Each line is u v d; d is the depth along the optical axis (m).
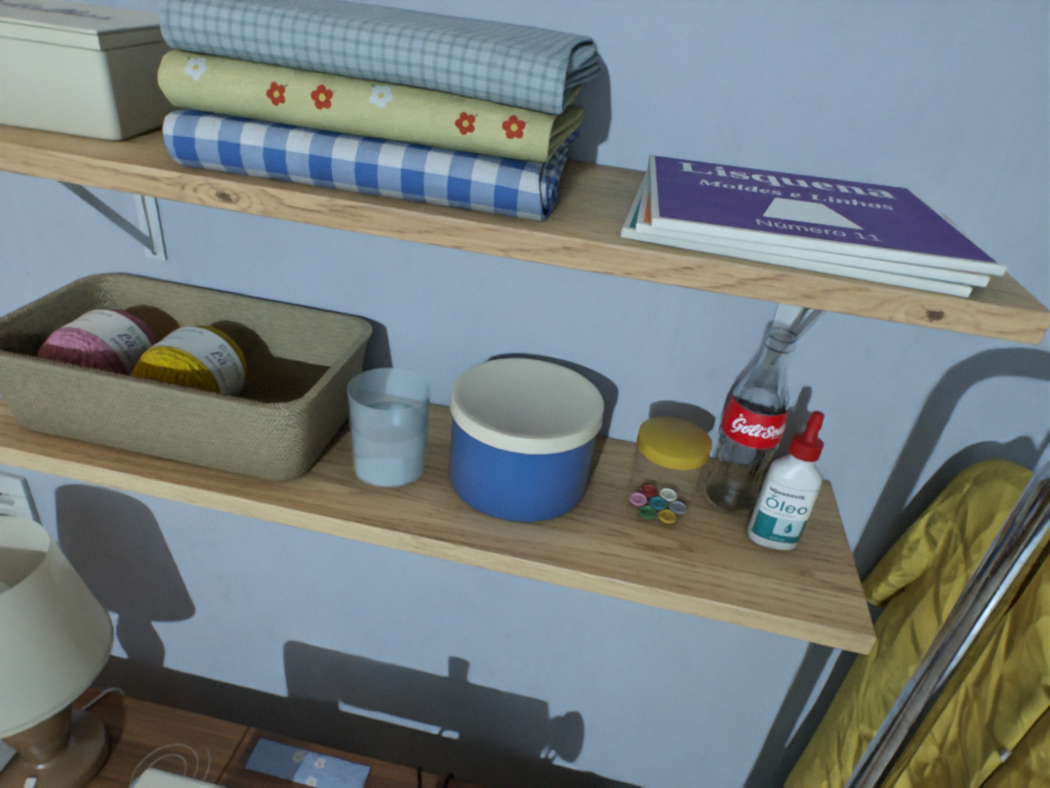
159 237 0.713
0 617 0.714
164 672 1.114
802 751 0.915
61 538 0.994
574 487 0.610
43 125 0.500
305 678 1.050
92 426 0.620
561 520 0.613
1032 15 0.492
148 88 0.522
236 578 0.965
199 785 0.703
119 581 1.019
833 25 0.516
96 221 0.723
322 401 0.610
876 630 0.710
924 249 0.414
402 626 0.948
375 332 0.724
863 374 0.644
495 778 1.083
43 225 0.738
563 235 0.429
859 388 0.651
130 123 0.508
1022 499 0.391
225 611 1.006
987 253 0.420
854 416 0.666
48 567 0.757
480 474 0.591
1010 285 0.430
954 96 0.524
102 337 0.645
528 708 0.983
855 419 0.668
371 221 0.447
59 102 0.490
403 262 0.678
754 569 0.586
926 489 0.690
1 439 0.632
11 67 0.482
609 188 0.530
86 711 0.968
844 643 0.546
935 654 0.451
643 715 0.942
